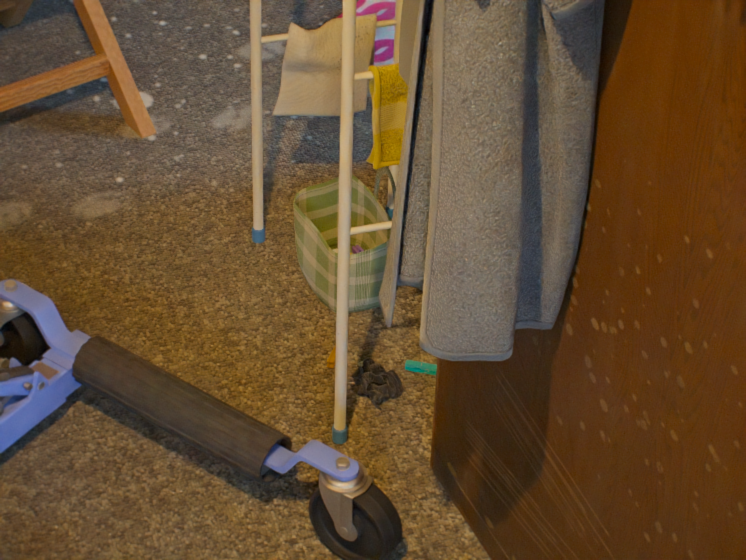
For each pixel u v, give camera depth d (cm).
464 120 181.4
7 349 270.1
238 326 280.1
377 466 258.9
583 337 204.8
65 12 344.8
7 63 331.5
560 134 186.8
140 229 297.0
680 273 182.1
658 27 174.5
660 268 185.4
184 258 291.9
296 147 315.1
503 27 176.4
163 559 244.8
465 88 179.7
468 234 187.5
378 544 241.2
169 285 286.8
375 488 239.0
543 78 186.7
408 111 183.5
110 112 321.1
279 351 276.2
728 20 163.6
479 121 181.0
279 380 271.5
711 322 179.0
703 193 174.5
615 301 195.9
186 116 320.9
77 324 279.4
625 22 179.9
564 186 191.7
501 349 195.4
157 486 254.7
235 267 290.6
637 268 189.8
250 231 297.5
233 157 312.4
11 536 247.0
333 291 279.9
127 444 260.6
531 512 229.8
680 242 180.6
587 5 178.2
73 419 264.0
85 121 318.9
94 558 244.6
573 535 220.1
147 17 344.4
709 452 185.6
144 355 274.6
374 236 290.8
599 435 207.2
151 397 251.2
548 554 228.2
